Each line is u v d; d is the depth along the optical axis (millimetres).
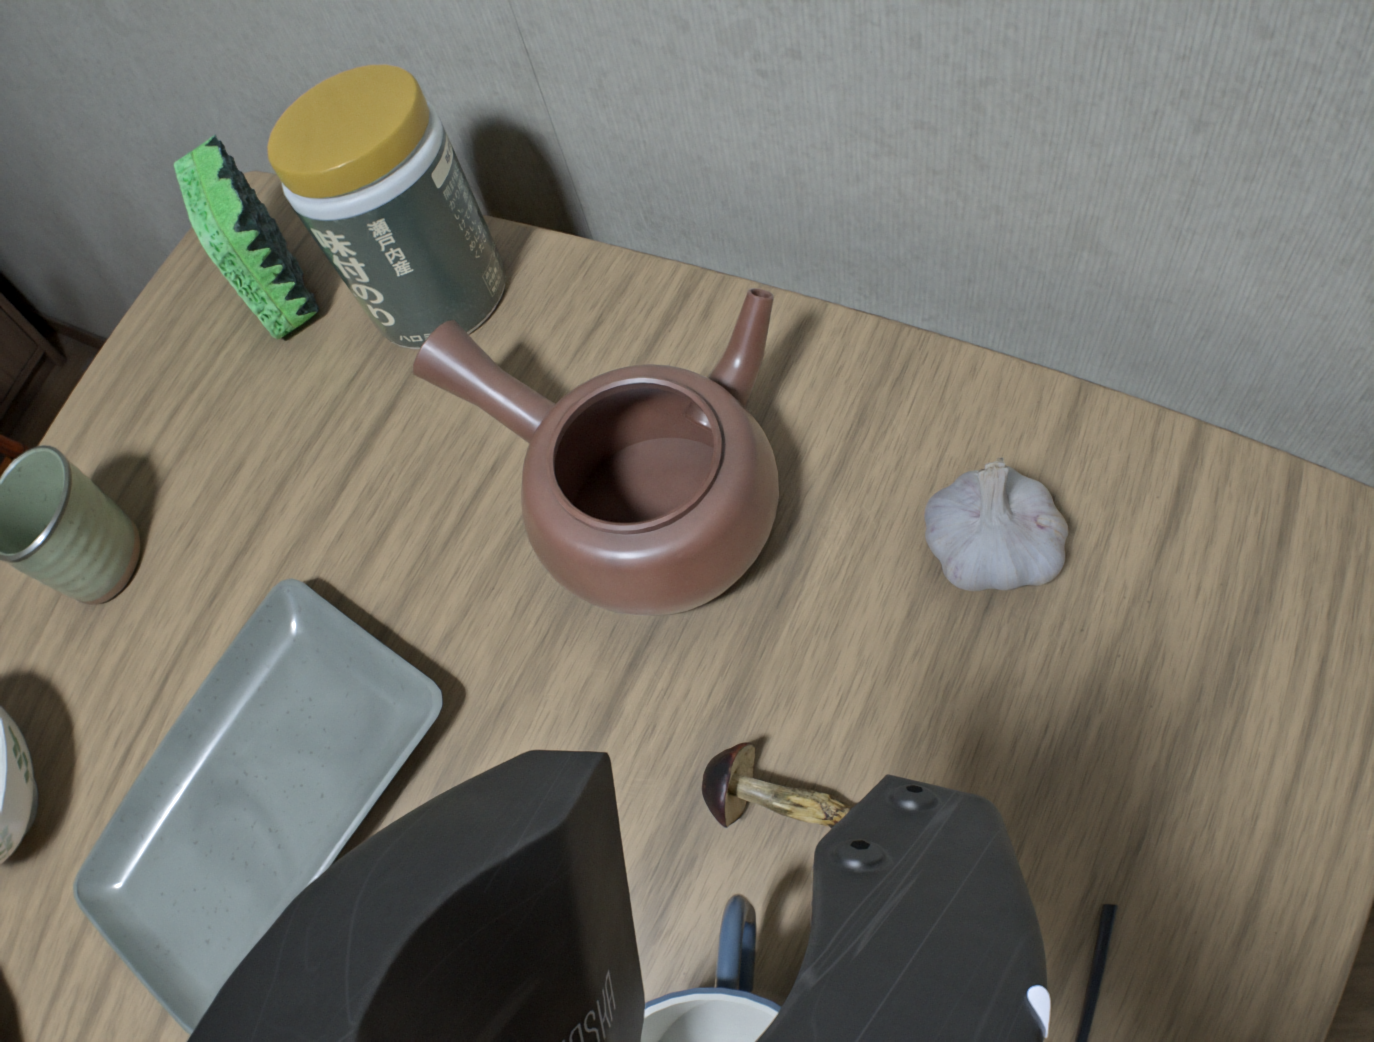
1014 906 97
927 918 95
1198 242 409
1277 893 341
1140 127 369
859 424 467
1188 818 364
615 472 469
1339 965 320
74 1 589
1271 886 343
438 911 99
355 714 433
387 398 516
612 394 449
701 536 383
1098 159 397
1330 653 381
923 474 450
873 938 92
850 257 543
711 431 437
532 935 116
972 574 394
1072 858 366
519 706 430
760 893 380
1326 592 393
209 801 423
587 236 639
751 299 421
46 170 933
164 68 643
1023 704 397
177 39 600
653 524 380
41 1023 384
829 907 98
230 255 471
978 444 453
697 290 516
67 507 430
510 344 519
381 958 90
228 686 441
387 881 103
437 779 420
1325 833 347
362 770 421
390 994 88
